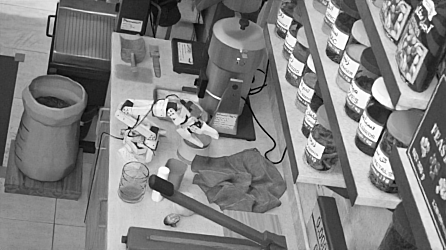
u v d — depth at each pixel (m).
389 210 1.967
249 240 2.673
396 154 1.680
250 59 2.970
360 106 2.017
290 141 2.362
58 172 3.907
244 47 2.936
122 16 3.651
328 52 2.226
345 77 2.115
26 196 3.943
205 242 2.620
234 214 2.786
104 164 3.295
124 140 2.921
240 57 2.928
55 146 3.818
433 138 1.588
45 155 3.834
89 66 3.998
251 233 2.592
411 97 1.711
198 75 3.372
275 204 2.888
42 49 4.797
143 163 2.924
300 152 2.338
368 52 1.995
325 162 2.270
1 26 4.871
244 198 2.851
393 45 1.846
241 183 2.922
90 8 4.356
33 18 4.998
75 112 3.758
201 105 3.130
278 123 3.188
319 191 2.694
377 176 1.862
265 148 3.128
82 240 3.822
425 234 1.519
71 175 4.020
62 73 3.987
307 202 2.801
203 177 2.897
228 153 3.061
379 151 1.848
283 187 2.977
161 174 2.735
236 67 2.977
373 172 1.870
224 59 2.971
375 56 1.850
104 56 4.114
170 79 3.312
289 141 2.371
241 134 3.121
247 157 2.975
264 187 2.914
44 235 3.794
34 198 3.945
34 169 3.881
